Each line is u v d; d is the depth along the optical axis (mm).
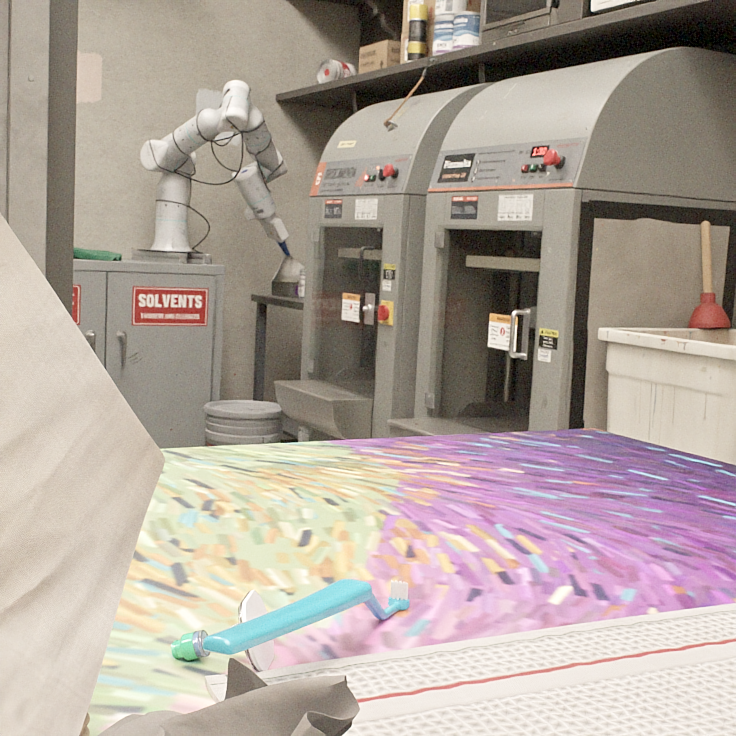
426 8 3704
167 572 569
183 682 430
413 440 996
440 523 700
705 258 2757
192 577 563
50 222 1945
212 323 4219
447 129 3338
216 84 4574
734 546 681
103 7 4313
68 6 1912
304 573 580
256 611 450
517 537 675
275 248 4799
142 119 4445
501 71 3514
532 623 520
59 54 1915
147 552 603
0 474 322
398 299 3334
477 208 2940
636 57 2690
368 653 471
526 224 2747
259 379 4545
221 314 4231
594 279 2639
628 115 2627
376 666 449
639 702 426
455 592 561
